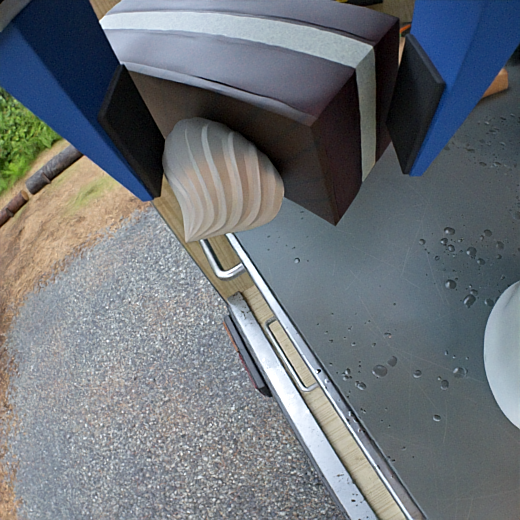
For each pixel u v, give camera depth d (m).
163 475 0.973
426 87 0.052
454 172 0.195
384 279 0.166
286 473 0.877
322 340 0.157
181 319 1.396
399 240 0.177
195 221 0.080
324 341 0.156
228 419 1.052
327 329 0.160
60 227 2.487
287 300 0.178
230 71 0.060
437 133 0.059
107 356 1.403
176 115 0.091
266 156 0.078
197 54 0.066
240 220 0.081
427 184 0.196
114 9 0.092
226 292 0.756
